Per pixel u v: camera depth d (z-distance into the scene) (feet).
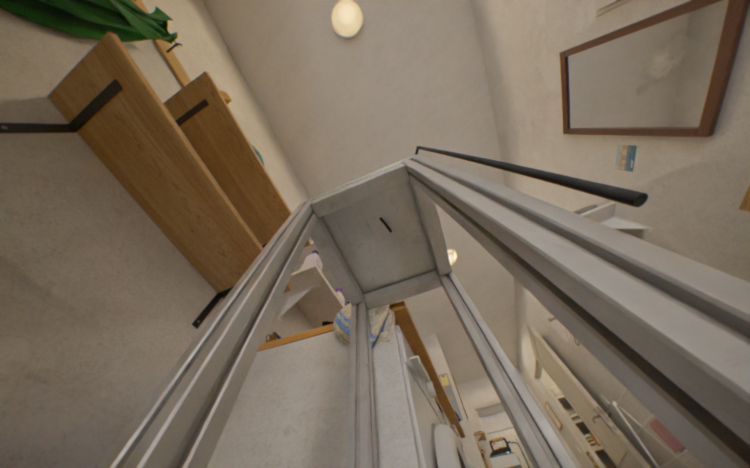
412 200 1.605
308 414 1.444
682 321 0.172
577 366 6.168
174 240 2.071
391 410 1.259
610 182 3.368
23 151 1.222
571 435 7.860
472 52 5.149
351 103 5.770
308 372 1.772
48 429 0.954
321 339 2.054
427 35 4.989
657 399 0.190
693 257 2.530
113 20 1.831
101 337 1.314
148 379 1.473
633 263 0.243
